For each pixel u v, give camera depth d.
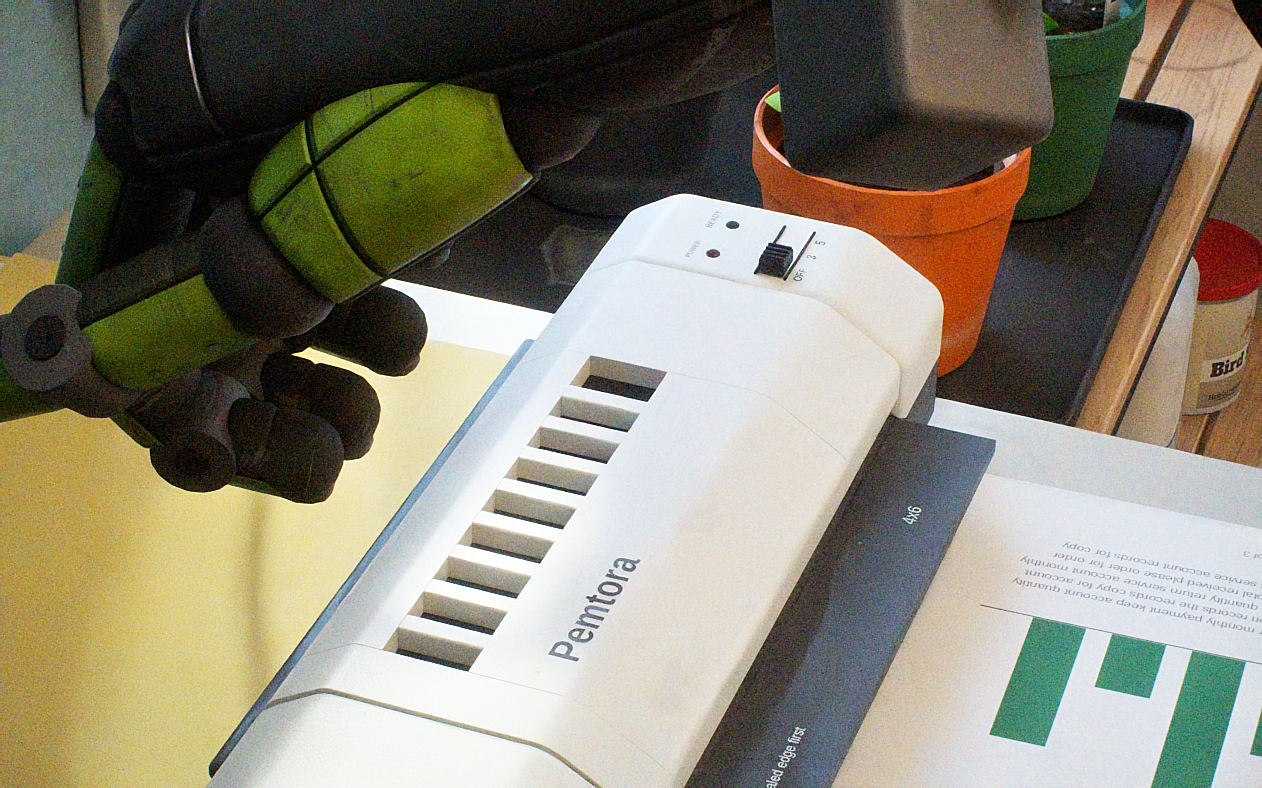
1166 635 1.005
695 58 0.438
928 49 0.329
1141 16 1.379
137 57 0.463
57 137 1.252
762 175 1.275
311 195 0.451
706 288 1.044
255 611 1.013
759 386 0.997
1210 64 1.558
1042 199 1.410
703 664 0.903
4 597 1.016
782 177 1.259
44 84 1.231
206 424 0.507
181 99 0.457
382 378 1.126
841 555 0.991
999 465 1.093
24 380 0.470
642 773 0.864
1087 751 0.957
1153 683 0.984
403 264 0.460
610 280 1.050
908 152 0.337
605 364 1.010
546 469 0.961
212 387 0.509
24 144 1.226
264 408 0.513
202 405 0.507
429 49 0.442
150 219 0.476
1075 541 1.045
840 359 1.025
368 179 0.448
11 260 1.187
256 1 0.454
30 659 0.990
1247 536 1.049
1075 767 0.950
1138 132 1.492
